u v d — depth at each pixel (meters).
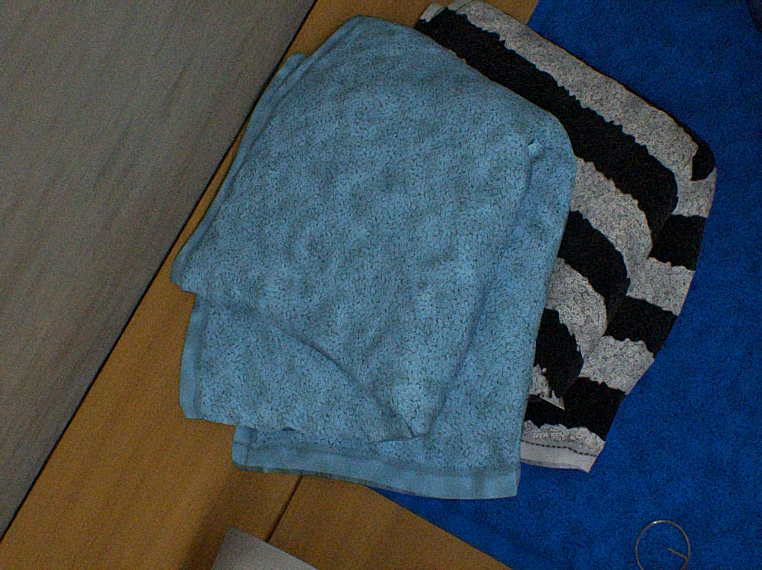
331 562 1.050
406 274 1.040
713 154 1.090
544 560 1.034
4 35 0.985
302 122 1.102
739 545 1.025
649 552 1.029
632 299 1.072
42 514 1.080
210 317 1.101
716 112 1.135
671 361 1.073
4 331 1.056
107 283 1.128
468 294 1.029
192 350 1.098
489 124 1.049
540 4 1.179
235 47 1.173
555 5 1.178
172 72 1.123
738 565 1.021
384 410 1.045
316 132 1.091
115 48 1.069
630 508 1.040
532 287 1.039
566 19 1.173
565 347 1.039
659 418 1.060
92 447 1.094
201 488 1.076
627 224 1.063
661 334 1.069
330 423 1.063
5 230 1.031
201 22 1.134
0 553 1.073
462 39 1.139
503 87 1.067
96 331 1.132
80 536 1.072
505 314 1.038
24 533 1.076
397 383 1.022
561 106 1.106
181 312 1.123
